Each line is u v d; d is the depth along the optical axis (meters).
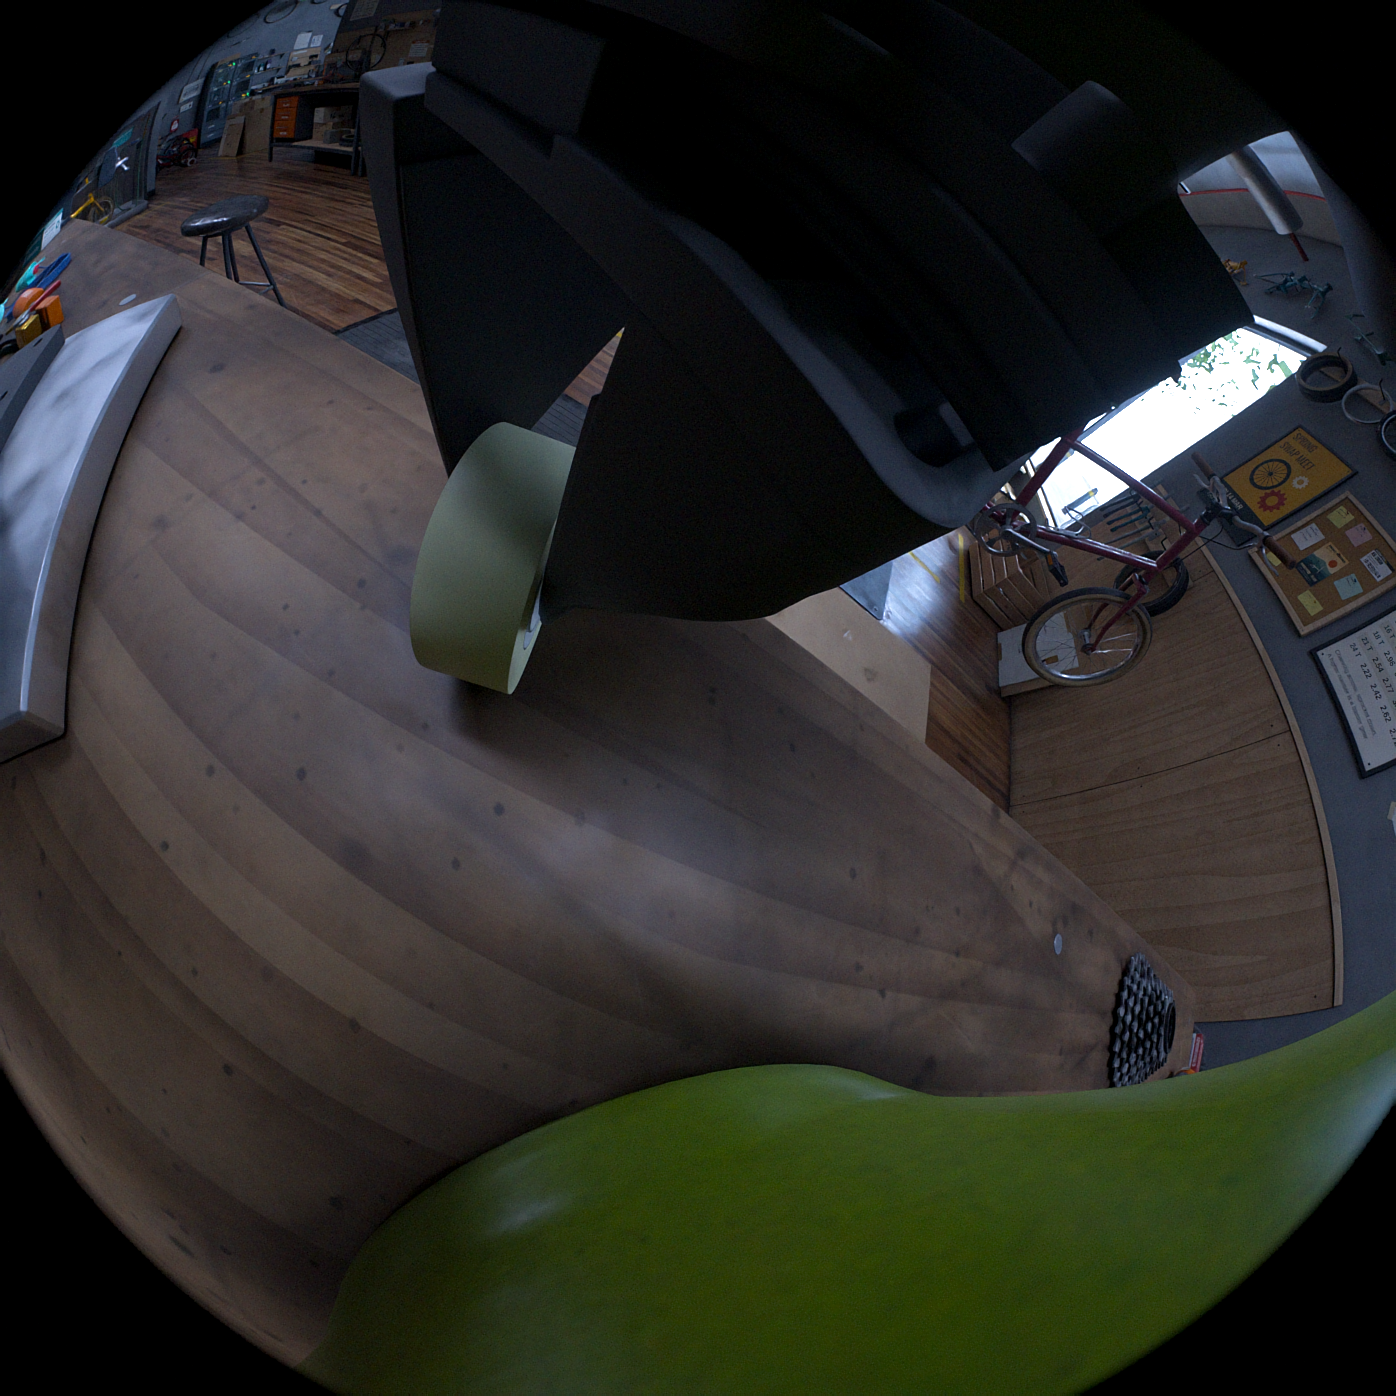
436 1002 0.068
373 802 0.078
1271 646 0.846
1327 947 0.322
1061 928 0.172
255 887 0.059
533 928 0.084
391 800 0.080
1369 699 0.427
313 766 0.074
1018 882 0.166
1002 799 1.697
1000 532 1.069
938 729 1.635
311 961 0.059
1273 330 0.874
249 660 0.072
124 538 0.057
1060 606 1.174
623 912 0.094
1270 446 0.938
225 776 0.062
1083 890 0.196
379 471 0.104
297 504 0.089
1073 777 1.473
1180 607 1.298
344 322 1.078
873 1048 0.105
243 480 0.082
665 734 0.117
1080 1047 0.150
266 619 0.077
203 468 0.075
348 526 0.095
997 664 2.124
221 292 0.087
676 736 0.118
